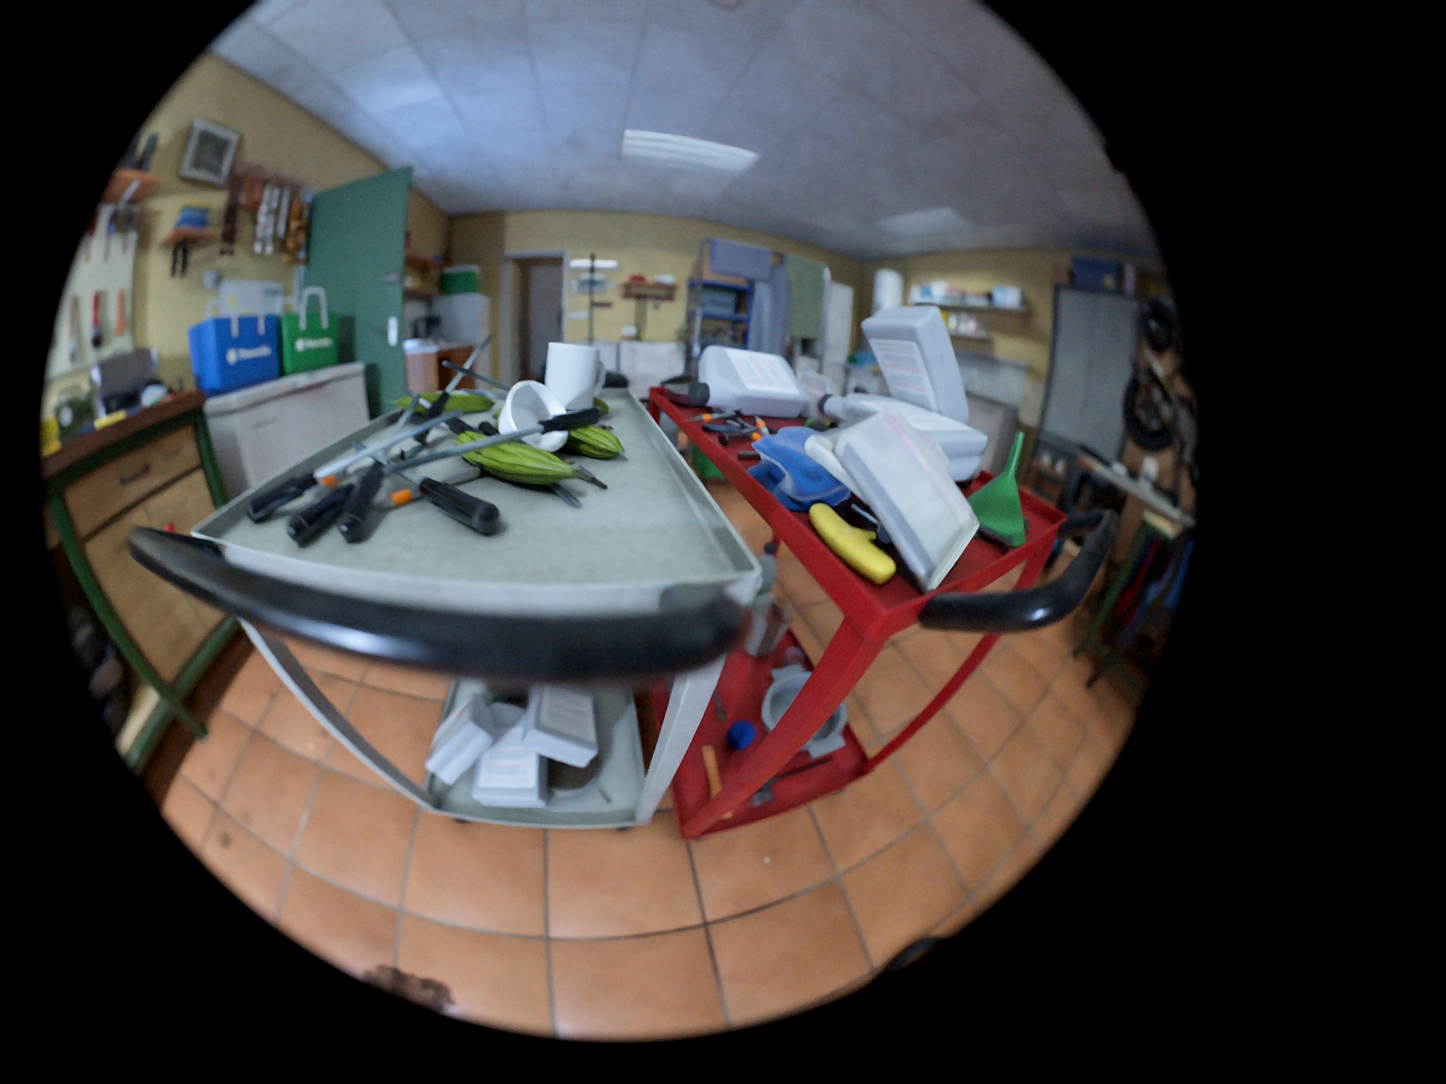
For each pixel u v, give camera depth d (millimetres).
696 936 185
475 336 3505
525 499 285
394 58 682
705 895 279
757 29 662
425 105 1200
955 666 678
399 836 324
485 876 296
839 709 554
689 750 557
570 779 467
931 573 151
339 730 233
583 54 988
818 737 532
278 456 890
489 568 195
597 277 3934
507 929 185
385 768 285
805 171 2034
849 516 263
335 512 219
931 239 2357
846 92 915
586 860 370
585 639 73
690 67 1066
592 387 520
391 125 1290
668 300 4154
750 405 591
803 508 271
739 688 708
